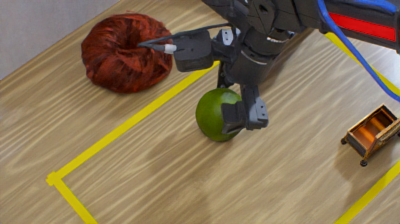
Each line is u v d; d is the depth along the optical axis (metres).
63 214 0.971
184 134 1.041
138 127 1.046
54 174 1.003
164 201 0.985
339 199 0.988
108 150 1.026
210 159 1.020
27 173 1.004
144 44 0.877
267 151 1.028
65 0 1.073
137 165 1.014
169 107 1.065
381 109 1.042
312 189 0.996
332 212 0.978
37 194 0.987
